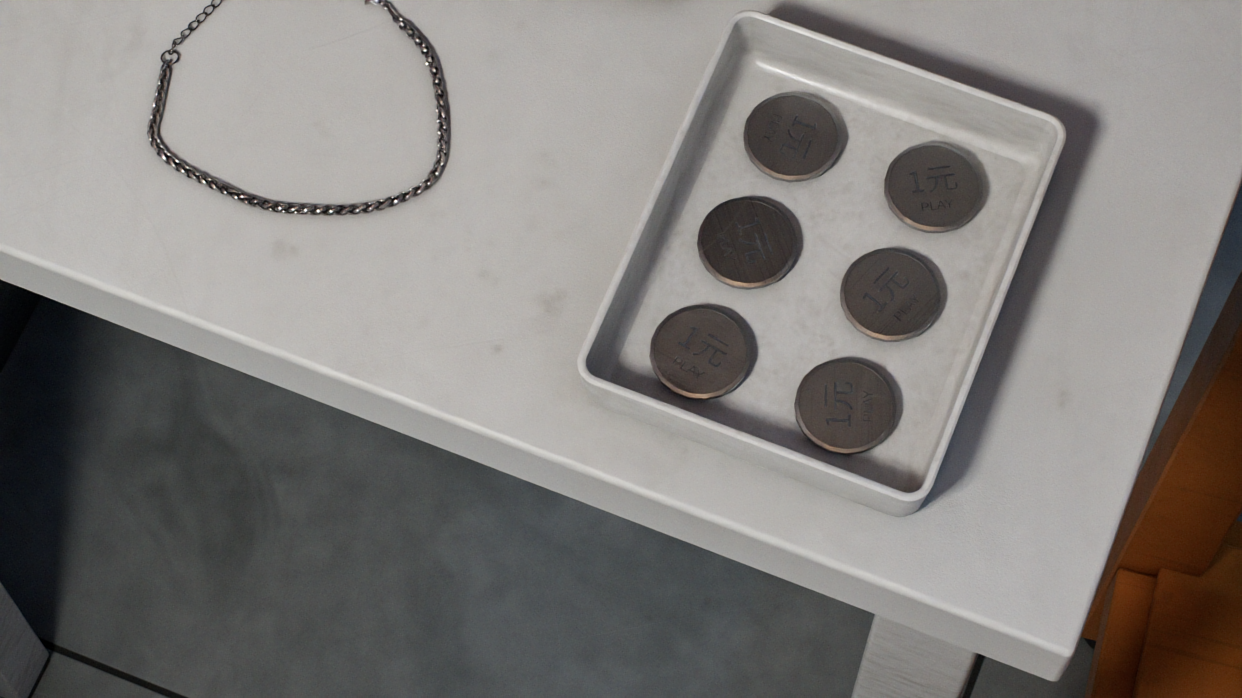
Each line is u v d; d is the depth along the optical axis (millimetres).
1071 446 680
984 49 722
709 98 704
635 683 1420
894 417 677
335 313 694
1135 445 680
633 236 680
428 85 718
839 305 692
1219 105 716
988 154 708
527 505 1457
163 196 706
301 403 1479
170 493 1460
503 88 718
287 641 1429
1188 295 695
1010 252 694
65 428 1474
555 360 689
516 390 686
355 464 1466
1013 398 685
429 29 725
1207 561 1264
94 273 698
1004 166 707
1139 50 722
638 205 705
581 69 720
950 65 721
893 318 687
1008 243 698
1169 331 692
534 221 703
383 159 710
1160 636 1274
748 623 1432
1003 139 707
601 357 683
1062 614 663
